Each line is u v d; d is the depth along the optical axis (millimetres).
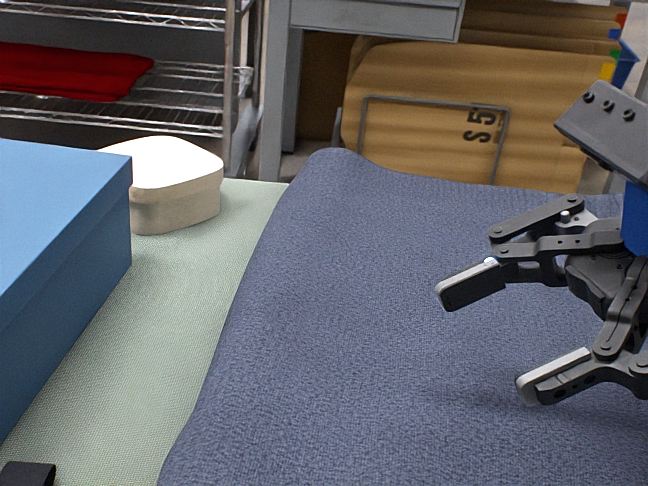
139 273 662
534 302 635
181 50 2694
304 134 2850
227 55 2044
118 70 2390
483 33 2257
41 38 2705
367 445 463
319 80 2732
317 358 538
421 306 619
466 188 812
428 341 573
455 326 594
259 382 495
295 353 534
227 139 2181
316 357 539
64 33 2689
